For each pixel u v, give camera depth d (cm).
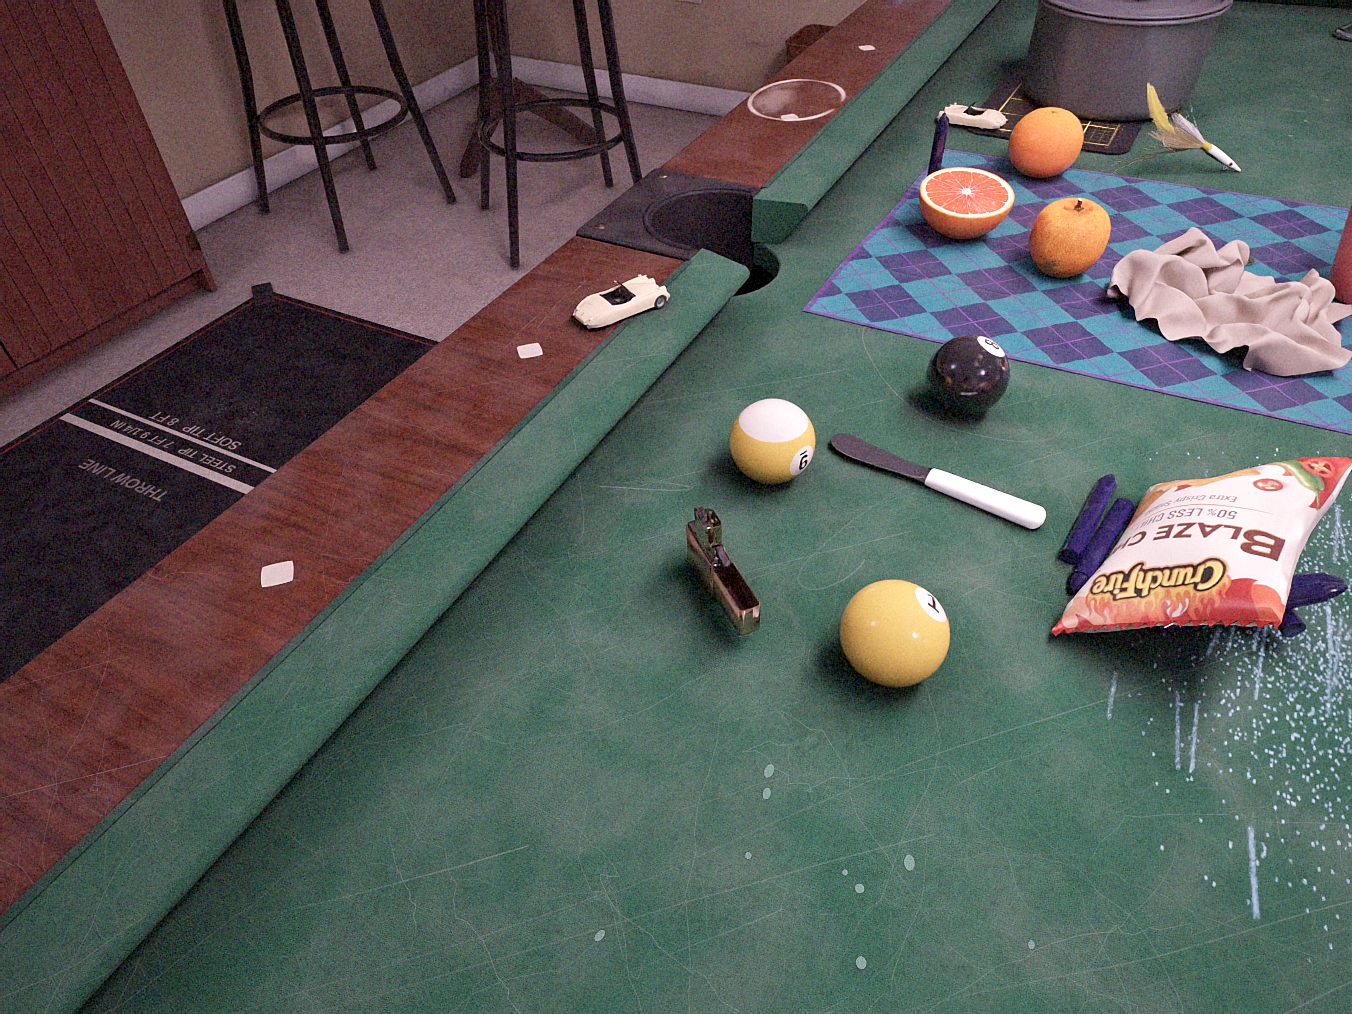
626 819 44.1
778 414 58.0
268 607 48.9
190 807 40.6
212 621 48.3
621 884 41.8
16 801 41.1
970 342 63.3
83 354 215.7
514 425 60.1
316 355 212.6
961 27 118.6
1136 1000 37.9
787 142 93.1
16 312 194.1
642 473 62.7
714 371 71.5
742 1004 38.0
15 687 45.6
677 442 65.1
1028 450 63.4
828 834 43.3
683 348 67.7
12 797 41.2
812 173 87.7
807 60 111.0
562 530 58.8
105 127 198.7
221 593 49.8
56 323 201.8
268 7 262.1
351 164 293.5
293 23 220.2
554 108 293.0
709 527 52.1
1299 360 67.5
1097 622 49.3
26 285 194.2
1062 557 55.6
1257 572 44.2
